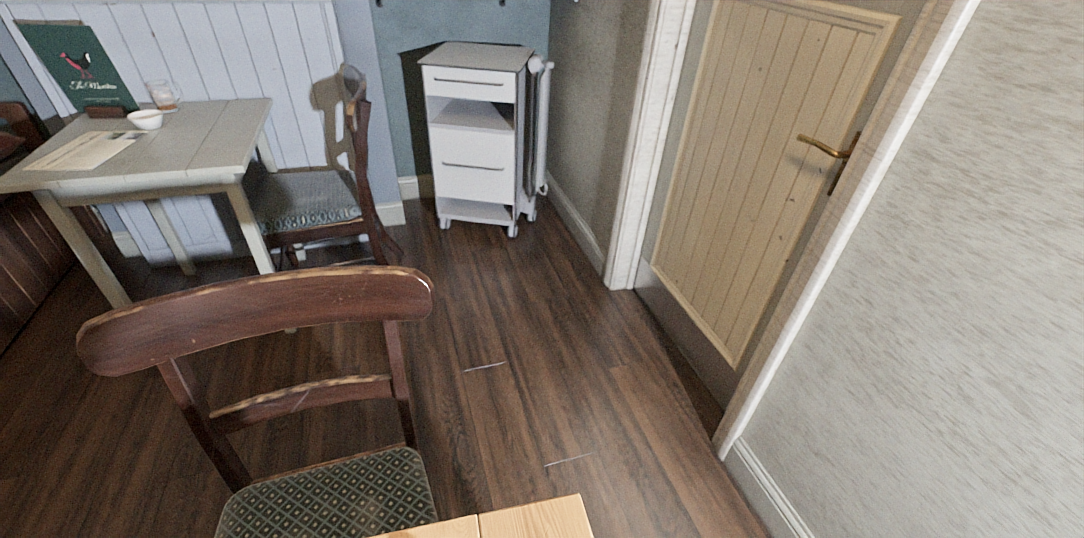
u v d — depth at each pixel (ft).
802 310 3.616
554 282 7.272
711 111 4.862
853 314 3.271
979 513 2.688
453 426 5.176
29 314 6.109
